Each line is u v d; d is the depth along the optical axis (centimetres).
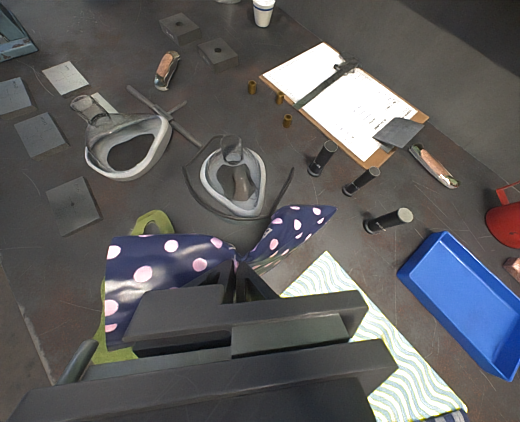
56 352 20.8
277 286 25.4
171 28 39.6
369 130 36.5
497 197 34.2
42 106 32.1
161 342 6.5
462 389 23.1
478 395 23.1
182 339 6.6
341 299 6.9
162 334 6.0
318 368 5.1
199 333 6.7
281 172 31.8
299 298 6.9
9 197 26.2
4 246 24.0
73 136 30.6
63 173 28.2
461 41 36.1
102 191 27.8
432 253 28.7
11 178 27.2
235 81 38.6
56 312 22.1
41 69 34.9
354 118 37.2
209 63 38.4
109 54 38.0
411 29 40.3
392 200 31.9
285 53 43.4
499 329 25.7
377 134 36.0
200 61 39.7
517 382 24.0
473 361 24.3
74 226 24.9
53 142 28.8
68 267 23.8
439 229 30.8
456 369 23.8
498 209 31.2
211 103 35.8
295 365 5.2
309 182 31.6
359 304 6.7
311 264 26.8
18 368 81.9
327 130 35.6
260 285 10.2
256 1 43.8
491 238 31.1
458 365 24.0
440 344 24.7
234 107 36.0
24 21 39.1
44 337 21.2
